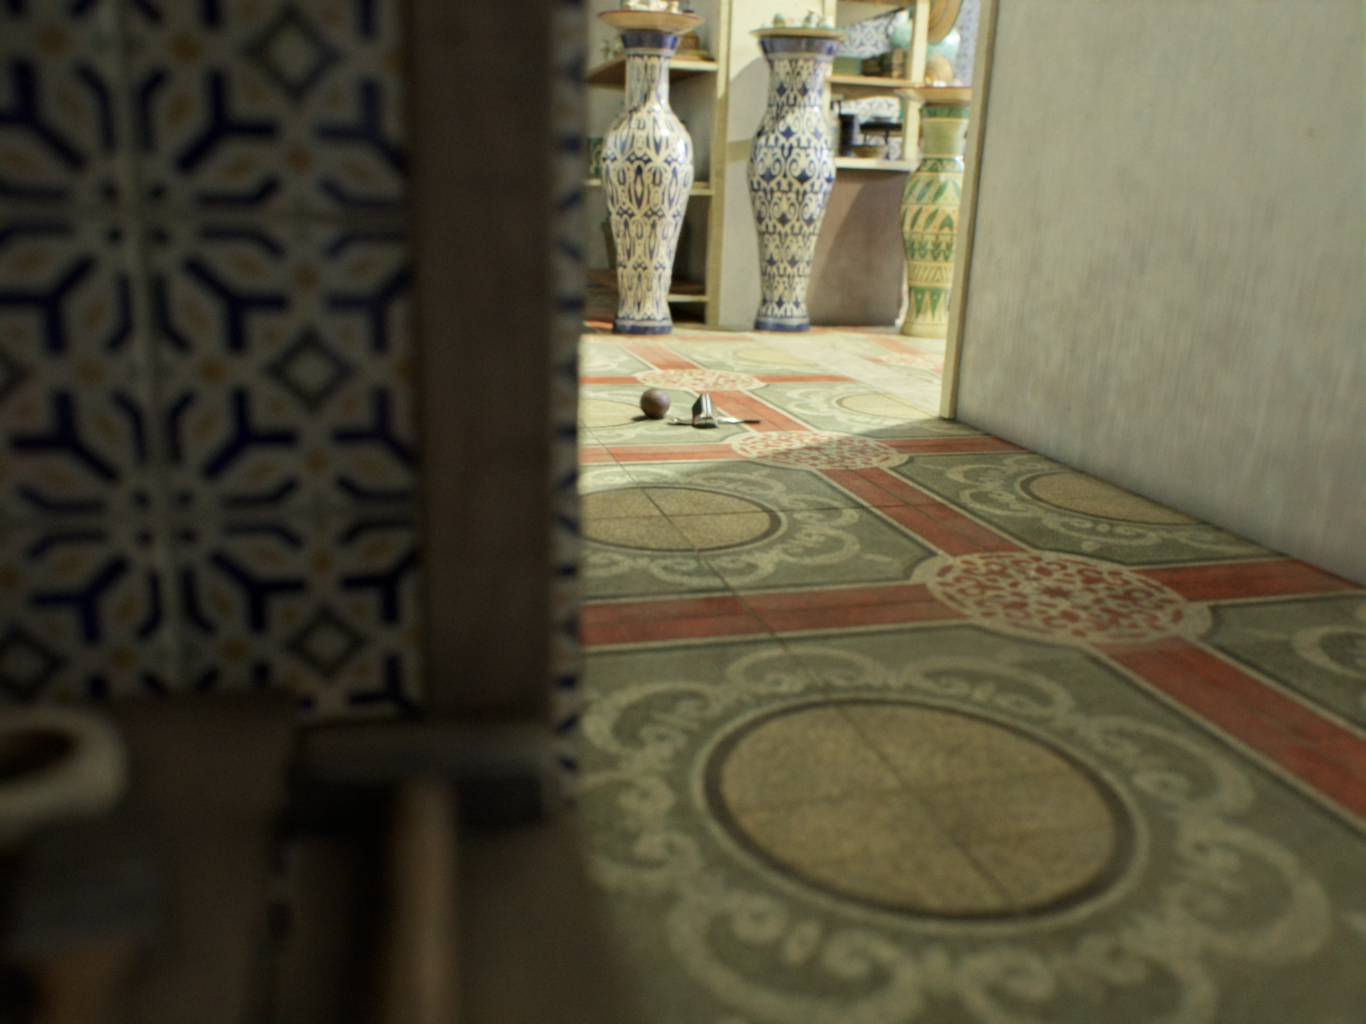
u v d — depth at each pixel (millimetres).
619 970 342
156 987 328
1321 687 1054
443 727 492
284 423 569
